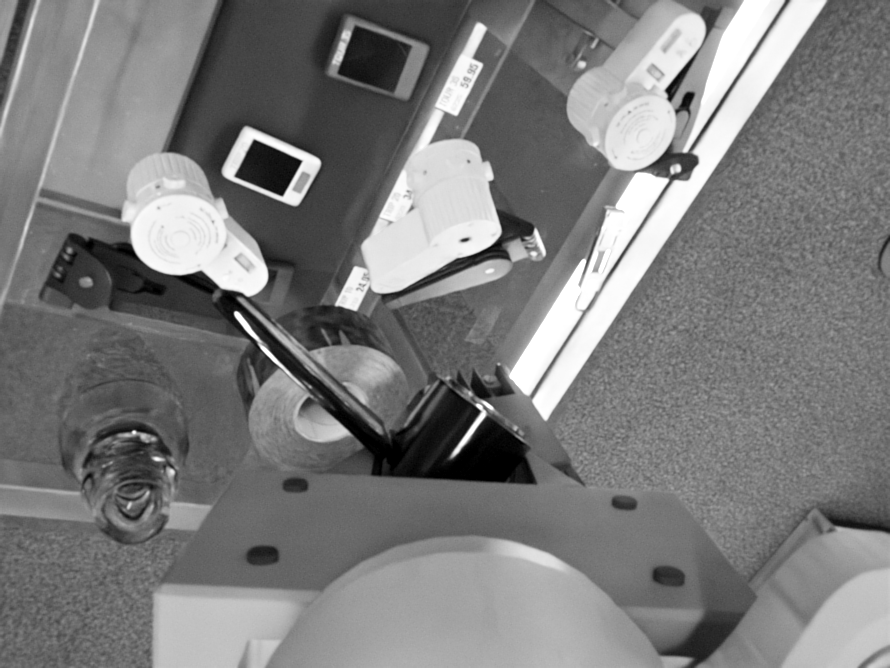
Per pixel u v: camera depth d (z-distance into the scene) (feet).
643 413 8.005
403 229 1.945
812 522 10.027
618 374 7.575
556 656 0.377
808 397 8.762
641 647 0.444
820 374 8.605
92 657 7.335
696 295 7.337
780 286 7.640
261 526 0.615
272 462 2.150
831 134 6.810
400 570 0.458
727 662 0.460
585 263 2.339
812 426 9.089
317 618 0.452
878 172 7.237
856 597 0.415
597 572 0.574
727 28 2.012
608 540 0.629
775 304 7.757
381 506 0.667
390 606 0.421
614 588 0.552
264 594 0.521
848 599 0.416
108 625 7.181
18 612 6.755
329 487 0.701
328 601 0.464
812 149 6.832
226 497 0.666
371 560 0.508
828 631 0.416
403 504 0.674
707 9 2.012
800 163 6.874
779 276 7.560
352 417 0.893
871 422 9.437
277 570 0.548
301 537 0.600
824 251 7.573
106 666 7.460
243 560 0.559
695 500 9.138
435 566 0.454
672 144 2.151
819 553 0.451
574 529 0.645
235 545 0.581
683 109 2.118
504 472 0.914
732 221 6.984
